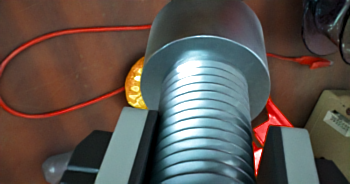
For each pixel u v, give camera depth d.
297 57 0.508
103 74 0.377
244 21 0.096
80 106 0.377
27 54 0.330
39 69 0.342
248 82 0.095
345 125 0.539
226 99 0.083
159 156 0.075
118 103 0.403
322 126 0.570
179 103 0.081
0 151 0.363
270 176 0.074
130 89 0.383
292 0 0.453
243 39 0.090
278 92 0.525
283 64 0.501
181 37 0.089
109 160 0.069
